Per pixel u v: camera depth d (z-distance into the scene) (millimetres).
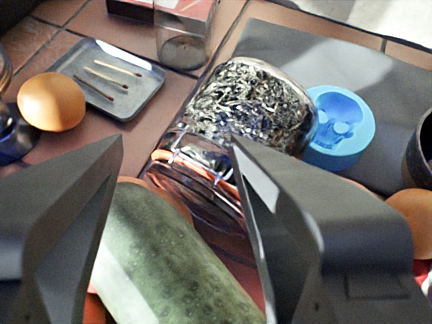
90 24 415
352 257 75
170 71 387
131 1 406
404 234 76
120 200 169
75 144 334
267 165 109
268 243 115
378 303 71
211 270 163
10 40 394
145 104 358
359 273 76
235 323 151
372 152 348
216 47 410
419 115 375
